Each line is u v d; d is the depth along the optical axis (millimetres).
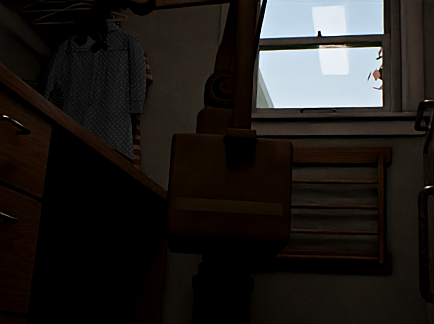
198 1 2108
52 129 1750
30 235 1592
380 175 2605
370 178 2660
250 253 1963
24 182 1564
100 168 2066
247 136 1762
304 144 2752
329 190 2680
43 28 3002
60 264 2804
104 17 2123
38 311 2768
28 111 1583
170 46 2998
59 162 2132
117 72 2810
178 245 1876
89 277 2764
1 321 1465
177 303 2681
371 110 2820
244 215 1746
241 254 1878
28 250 1582
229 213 1746
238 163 1782
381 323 2506
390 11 2932
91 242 2803
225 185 1764
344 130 2719
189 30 3001
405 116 2665
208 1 2110
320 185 2693
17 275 1532
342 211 2647
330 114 2727
